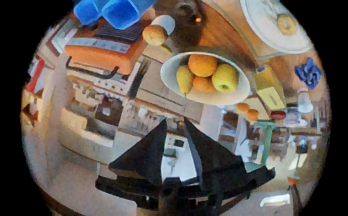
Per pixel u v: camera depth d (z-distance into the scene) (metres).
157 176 0.085
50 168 0.445
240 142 2.184
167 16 0.128
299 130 0.699
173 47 0.244
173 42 0.223
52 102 0.581
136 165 0.054
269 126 0.481
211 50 0.144
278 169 1.924
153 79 1.486
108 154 1.367
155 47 0.257
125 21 0.098
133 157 0.061
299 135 0.665
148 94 1.458
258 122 0.529
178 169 2.007
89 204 0.715
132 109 1.768
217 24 0.128
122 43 0.142
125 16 0.092
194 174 1.555
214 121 1.660
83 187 0.918
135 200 0.058
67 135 0.966
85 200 0.723
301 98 0.116
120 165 0.055
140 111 1.476
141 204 0.052
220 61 0.230
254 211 1.077
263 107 0.347
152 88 1.484
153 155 0.080
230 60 0.133
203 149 0.060
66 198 0.422
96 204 0.818
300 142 0.772
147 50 0.276
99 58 0.142
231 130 3.638
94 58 0.140
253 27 0.081
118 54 0.142
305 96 0.096
